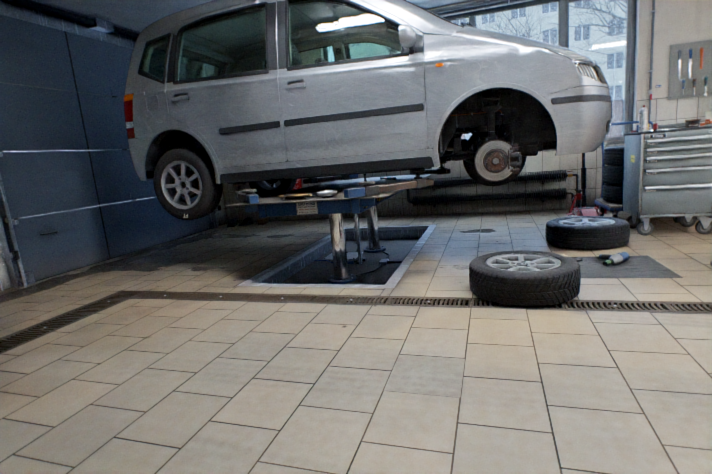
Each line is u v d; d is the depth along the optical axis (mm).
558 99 2603
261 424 1444
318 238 4795
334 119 3020
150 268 4019
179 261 4220
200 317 2553
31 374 1979
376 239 4557
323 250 4618
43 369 2022
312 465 1228
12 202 3700
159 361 2000
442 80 2758
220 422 1477
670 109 4729
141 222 5068
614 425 1280
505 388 1528
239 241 5056
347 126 3008
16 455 1390
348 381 1673
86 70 4415
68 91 4219
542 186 5299
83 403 1681
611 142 5056
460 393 1523
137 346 2200
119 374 1903
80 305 3019
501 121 3029
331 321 2308
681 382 1466
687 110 4683
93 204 4460
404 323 2193
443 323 2149
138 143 3624
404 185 2925
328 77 2984
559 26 4987
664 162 3391
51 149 4042
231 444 1353
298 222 6208
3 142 3640
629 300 2227
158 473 1250
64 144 4167
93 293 3308
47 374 1965
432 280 2874
